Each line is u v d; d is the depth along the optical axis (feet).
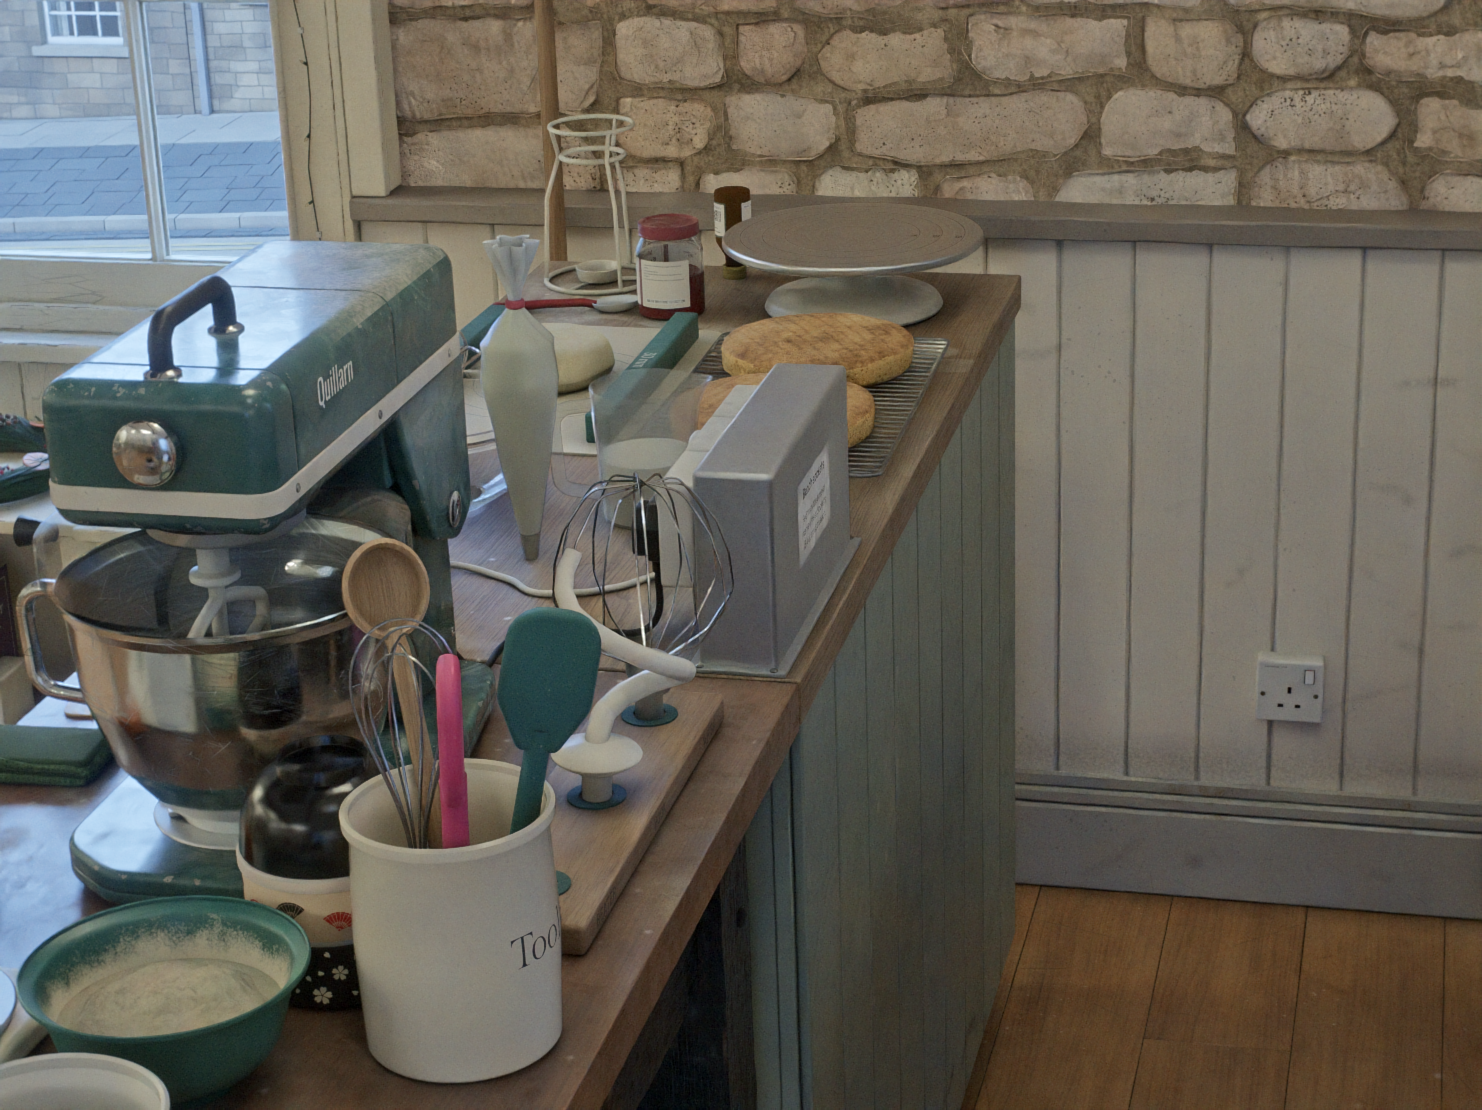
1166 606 12.293
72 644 6.158
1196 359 11.873
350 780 5.734
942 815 9.749
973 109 11.896
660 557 7.351
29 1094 5.174
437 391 6.775
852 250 10.165
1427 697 12.162
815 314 9.774
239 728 6.029
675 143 12.245
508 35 12.267
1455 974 11.987
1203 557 12.213
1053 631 12.458
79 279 14.433
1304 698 12.182
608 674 7.374
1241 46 11.562
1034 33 11.717
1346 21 11.424
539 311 10.591
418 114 12.494
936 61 11.873
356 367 6.245
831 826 7.864
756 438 7.423
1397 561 11.979
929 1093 9.789
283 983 5.582
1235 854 12.567
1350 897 12.511
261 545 6.641
